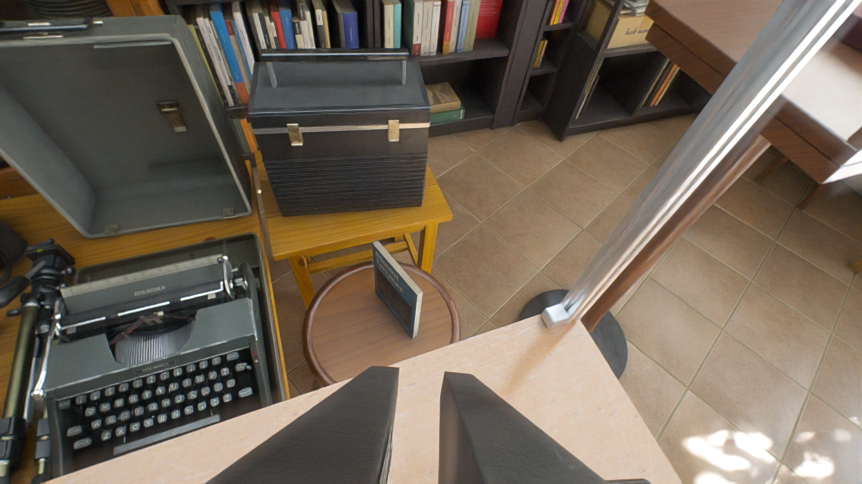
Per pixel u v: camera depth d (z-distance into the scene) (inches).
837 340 57.96
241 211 37.18
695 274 62.53
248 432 13.45
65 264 31.82
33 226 34.56
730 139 9.17
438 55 63.02
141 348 26.95
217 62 52.40
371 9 52.86
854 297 62.83
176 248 32.67
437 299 42.56
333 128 30.50
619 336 53.87
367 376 3.13
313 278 55.85
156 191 37.49
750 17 22.36
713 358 54.45
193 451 12.98
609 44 64.51
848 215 73.82
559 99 75.46
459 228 63.47
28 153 28.90
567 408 14.89
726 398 51.35
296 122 29.56
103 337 25.23
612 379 15.71
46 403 23.49
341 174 34.53
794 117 17.57
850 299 62.53
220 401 26.72
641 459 14.11
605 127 81.66
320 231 37.09
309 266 50.30
